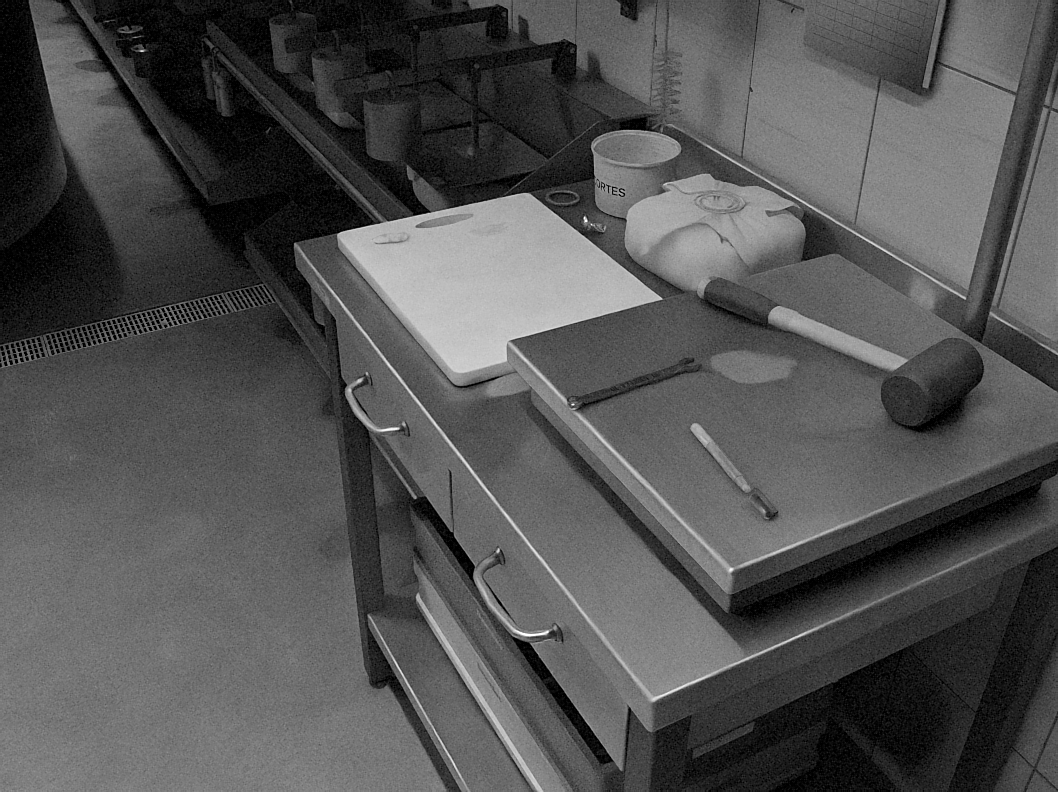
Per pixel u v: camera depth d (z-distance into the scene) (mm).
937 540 1057
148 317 3123
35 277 3308
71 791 1837
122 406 2760
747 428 1050
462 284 1420
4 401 2773
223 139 3749
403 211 1802
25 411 2738
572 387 1105
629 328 1198
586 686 1088
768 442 1033
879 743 1707
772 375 1125
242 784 1856
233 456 2597
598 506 1095
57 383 2841
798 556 922
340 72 1974
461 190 1868
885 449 1025
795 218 1455
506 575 1211
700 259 1389
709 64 1641
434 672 1805
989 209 1143
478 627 1656
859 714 1735
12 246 3475
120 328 3073
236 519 2414
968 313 1205
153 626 2151
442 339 1311
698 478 988
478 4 2271
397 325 1375
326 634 2140
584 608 981
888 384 1046
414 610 1919
